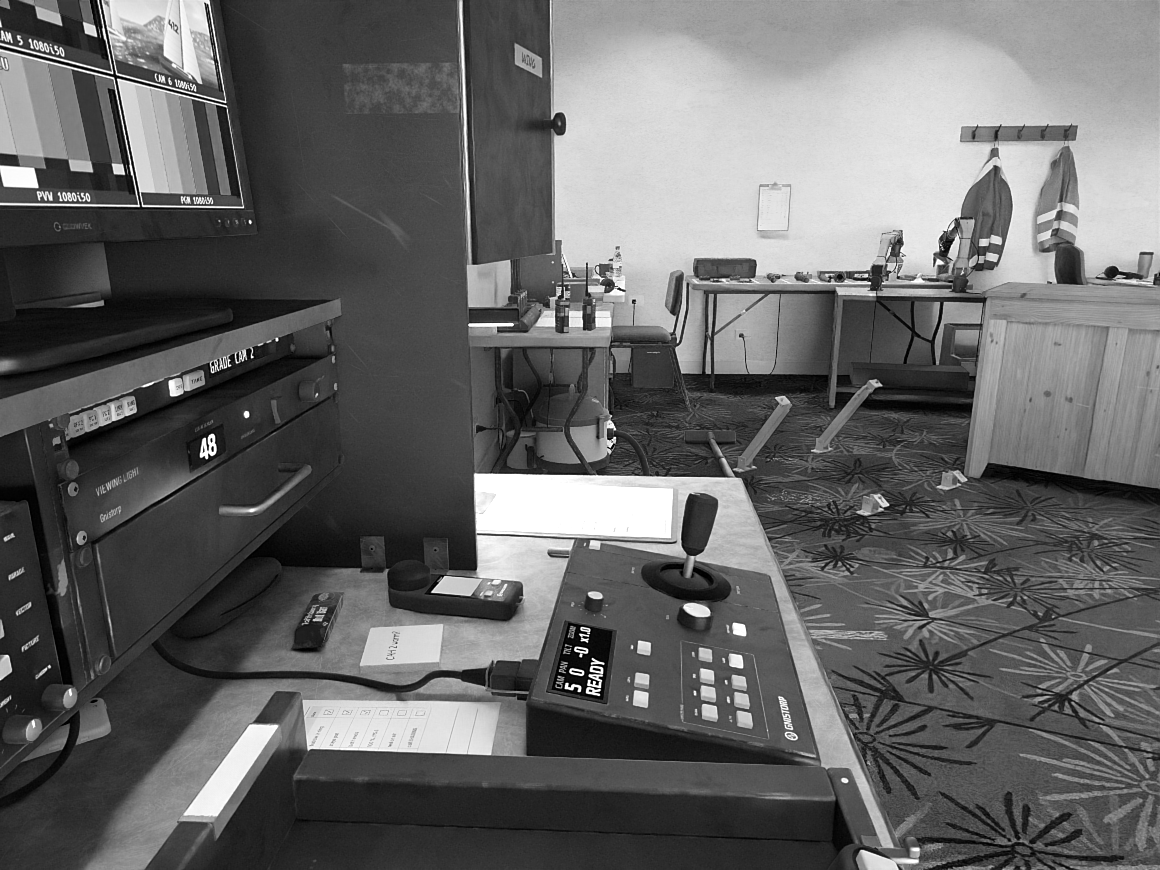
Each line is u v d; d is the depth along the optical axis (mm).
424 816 555
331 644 853
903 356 6159
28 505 481
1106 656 2264
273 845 526
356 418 981
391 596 928
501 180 989
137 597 572
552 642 728
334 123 892
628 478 1385
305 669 807
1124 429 3413
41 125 573
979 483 3712
